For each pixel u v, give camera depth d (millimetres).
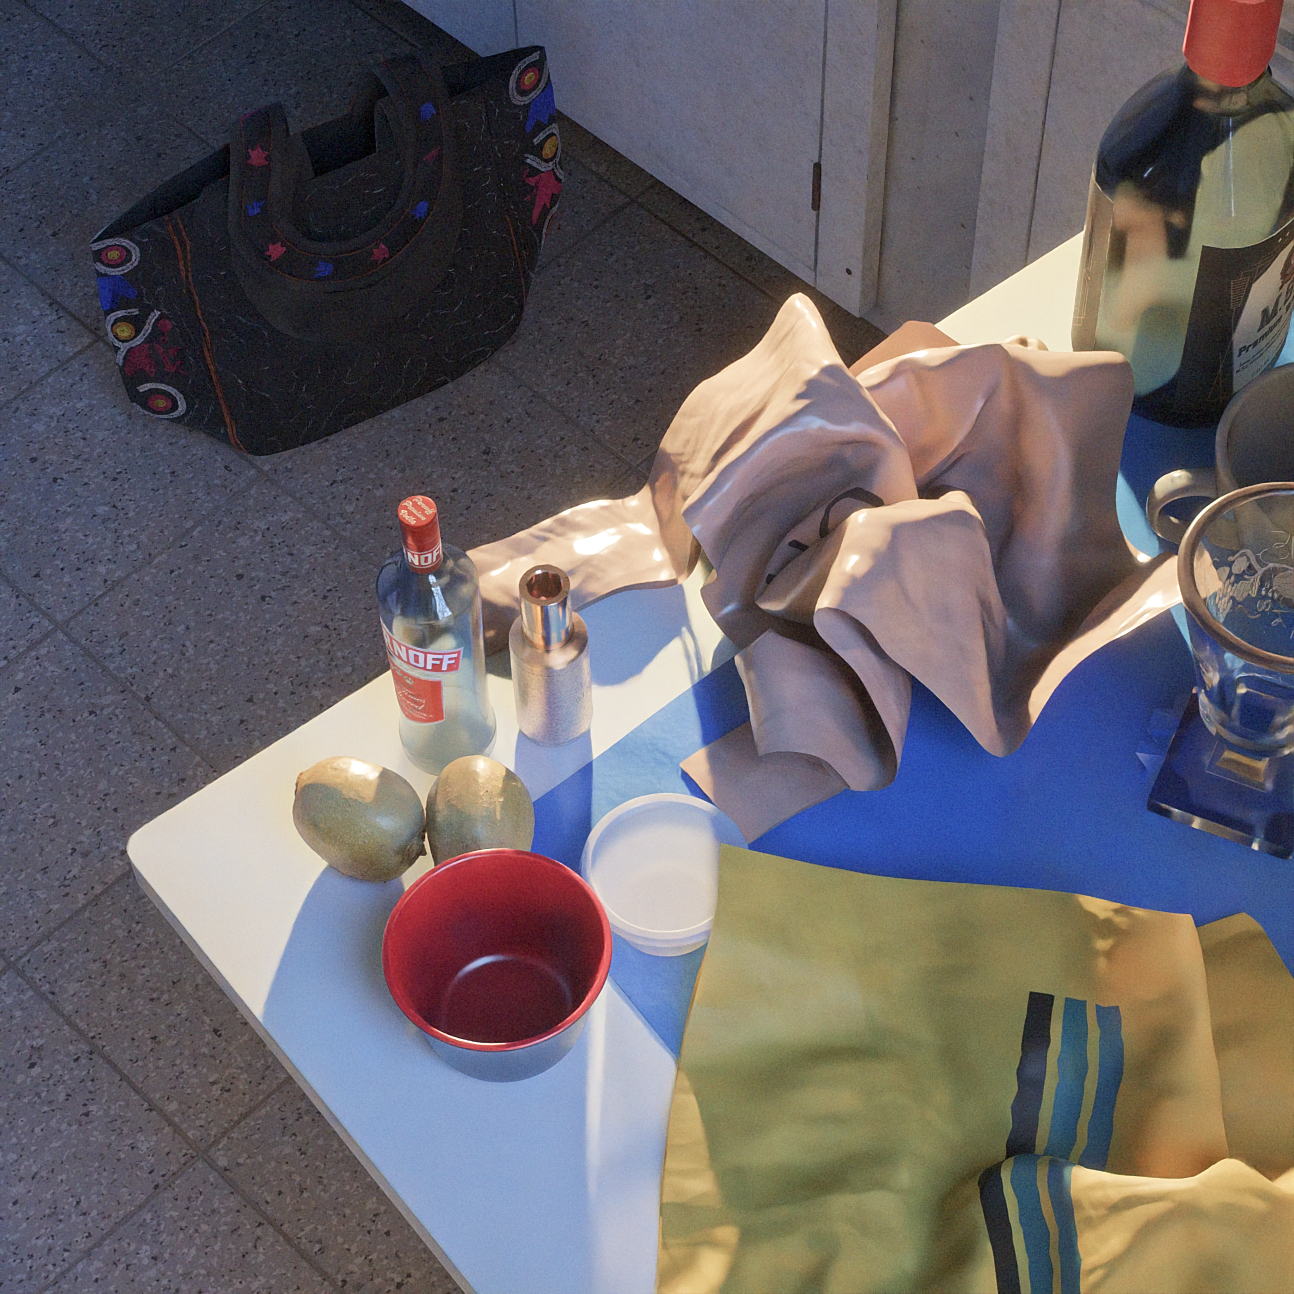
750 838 1136
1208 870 1127
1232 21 1101
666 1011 1095
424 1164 1060
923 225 2028
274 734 2084
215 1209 1865
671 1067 1082
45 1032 1944
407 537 1047
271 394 2179
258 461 2235
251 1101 1910
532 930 1094
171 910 1126
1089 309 1233
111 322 2101
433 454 2236
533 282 2341
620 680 1187
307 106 2467
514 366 2288
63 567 2177
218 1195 1871
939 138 1951
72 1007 1954
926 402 1196
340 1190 1871
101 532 2197
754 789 1146
